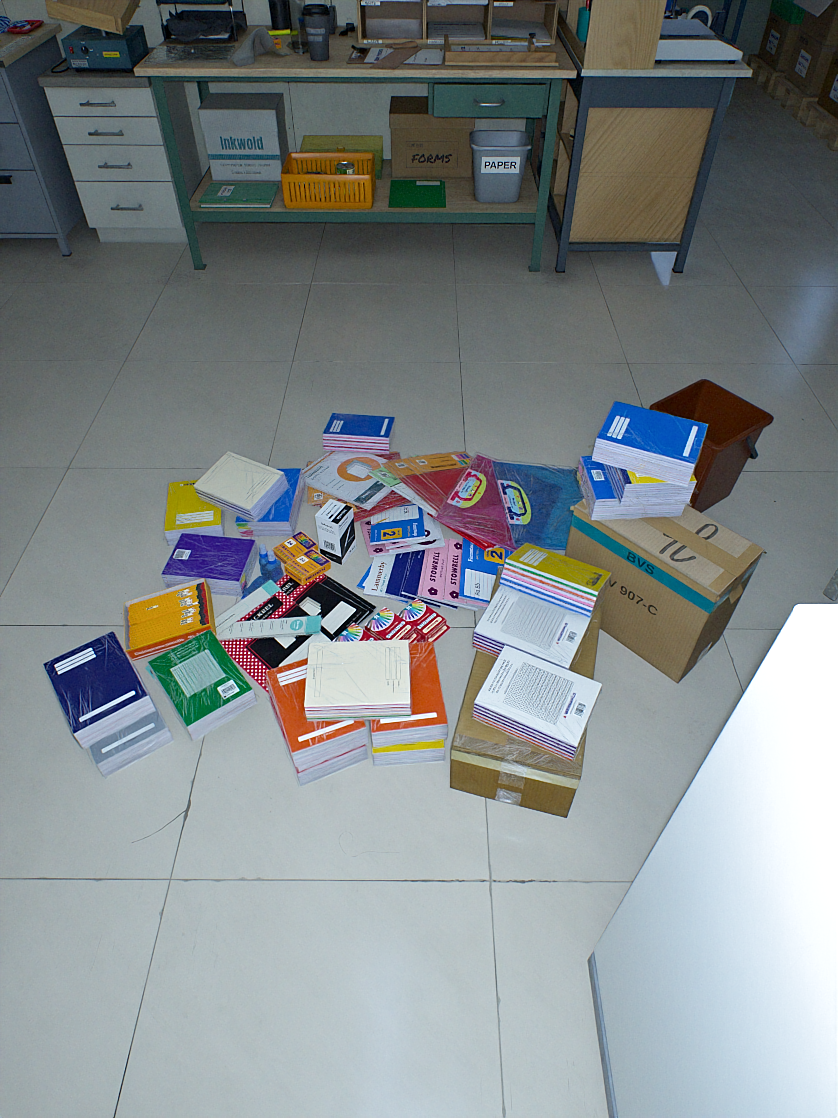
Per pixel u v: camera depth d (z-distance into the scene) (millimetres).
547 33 2859
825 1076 527
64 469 2180
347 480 2092
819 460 2223
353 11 2996
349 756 1490
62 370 2553
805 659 557
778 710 599
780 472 2183
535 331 2751
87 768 1512
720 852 714
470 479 2052
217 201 2939
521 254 3211
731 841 689
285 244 3273
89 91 2791
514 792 1419
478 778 1417
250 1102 1128
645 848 1402
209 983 1240
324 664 1430
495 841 1410
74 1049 1174
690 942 792
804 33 4551
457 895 1341
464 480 2050
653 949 918
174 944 1282
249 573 1868
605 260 3172
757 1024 634
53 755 1533
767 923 616
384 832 1422
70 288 2975
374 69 2533
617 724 1589
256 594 1793
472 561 1864
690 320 2813
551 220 3229
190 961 1263
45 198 2983
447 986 1238
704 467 1830
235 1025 1198
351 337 2715
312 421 2351
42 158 2920
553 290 2979
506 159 2861
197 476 2160
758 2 5058
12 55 2669
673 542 1532
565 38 2864
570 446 2266
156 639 1692
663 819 1442
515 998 1226
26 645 1730
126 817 1440
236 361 2600
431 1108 1123
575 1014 1211
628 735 1570
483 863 1381
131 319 2802
